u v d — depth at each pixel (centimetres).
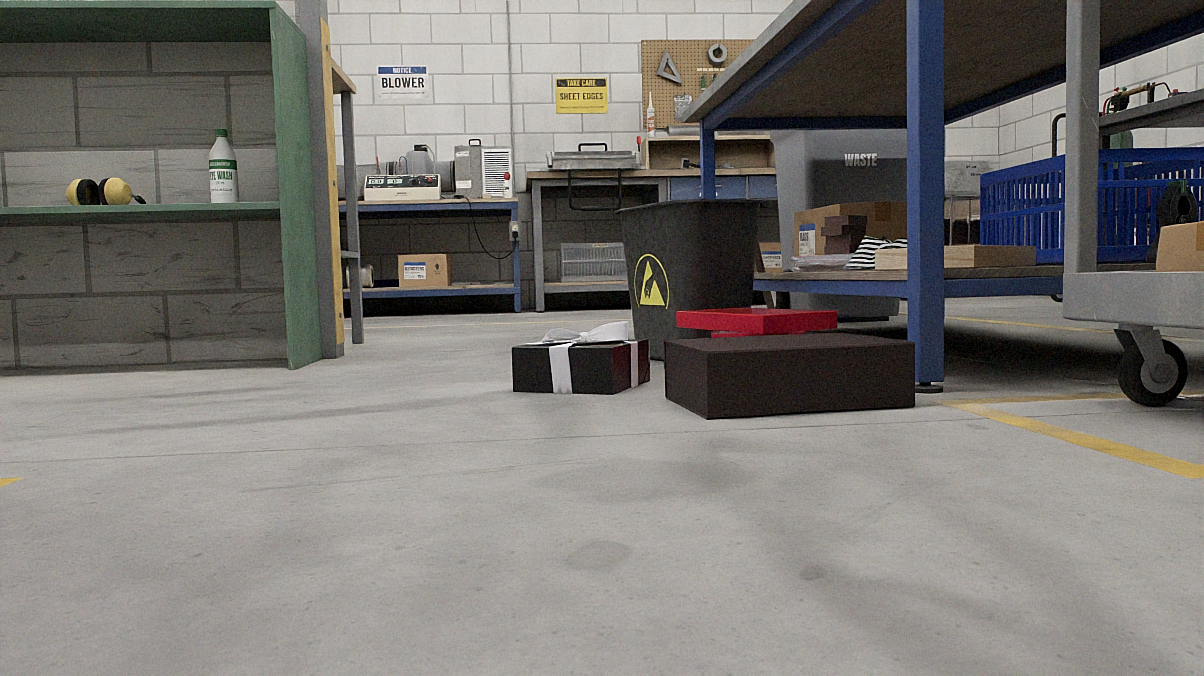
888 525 70.7
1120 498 76.8
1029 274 149.3
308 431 123.7
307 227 230.2
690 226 192.6
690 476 89.8
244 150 236.8
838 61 226.7
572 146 586.1
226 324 239.4
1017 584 56.9
